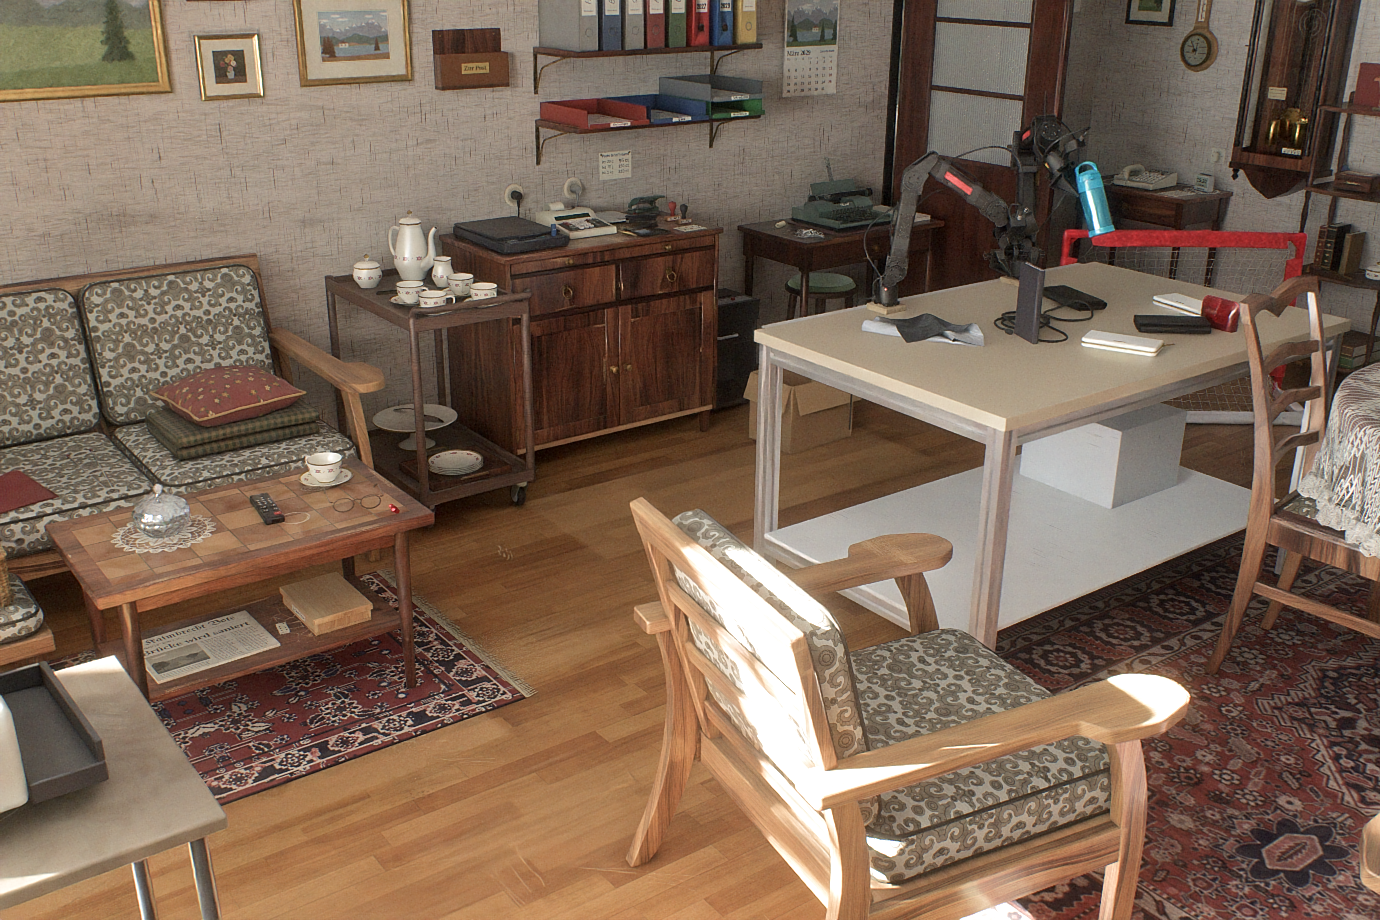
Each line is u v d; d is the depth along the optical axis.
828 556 3.761
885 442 5.295
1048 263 7.100
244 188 4.469
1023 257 3.749
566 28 4.772
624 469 5.004
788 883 2.824
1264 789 3.141
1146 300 4.065
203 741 3.290
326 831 2.975
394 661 3.659
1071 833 2.511
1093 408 3.263
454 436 4.954
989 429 3.115
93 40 4.055
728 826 3.003
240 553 3.122
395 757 3.244
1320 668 3.666
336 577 3.606
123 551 3.124
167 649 3.320
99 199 4.211
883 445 5.264
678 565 2.427
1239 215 6.406
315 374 4.816
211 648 3.327
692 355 5.208
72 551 3.124
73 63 4.041
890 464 5.074
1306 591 4.099
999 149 5.693
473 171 4.950
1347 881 2.836
